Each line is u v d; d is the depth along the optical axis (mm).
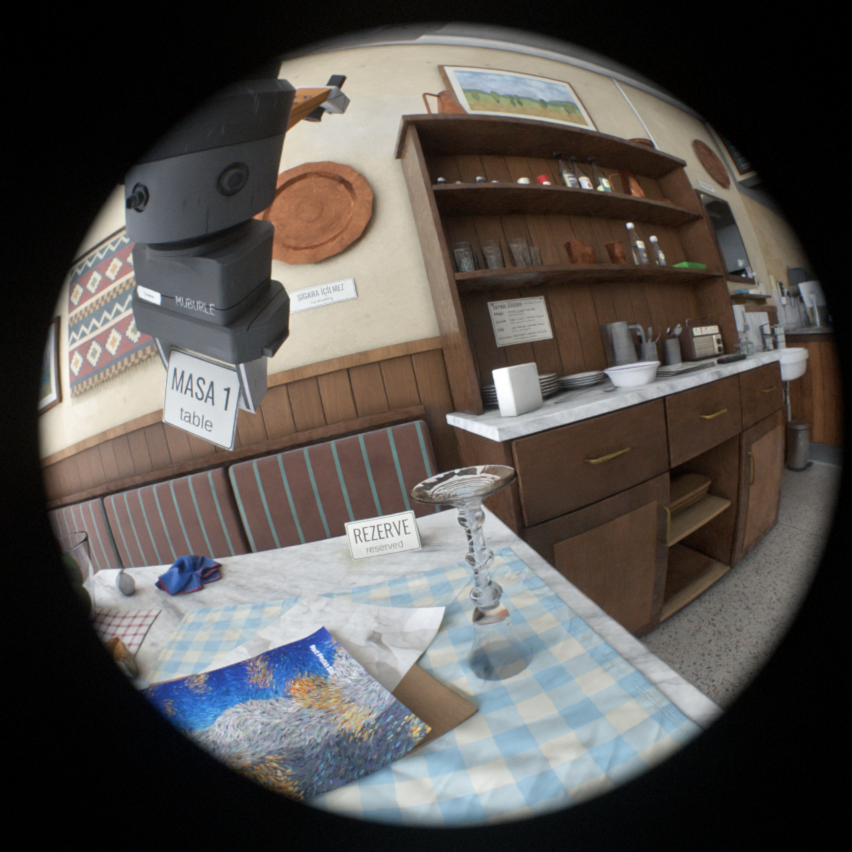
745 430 931
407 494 1097
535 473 759
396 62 1008
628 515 822
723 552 1043
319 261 1070
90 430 909
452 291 928
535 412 818
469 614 354
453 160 1098
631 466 814
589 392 967
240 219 125
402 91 1041
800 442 1476
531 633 300
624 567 838
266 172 120
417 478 1102
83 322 842
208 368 212
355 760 165
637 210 1134
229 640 332
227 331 160
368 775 153
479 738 184
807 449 1453
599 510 804
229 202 113
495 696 227
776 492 1032
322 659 297
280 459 1028
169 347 204
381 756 170
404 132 893
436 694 238
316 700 235
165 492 944
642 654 222
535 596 360
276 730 190
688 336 1224
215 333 161
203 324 158
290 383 1089
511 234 1166
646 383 895
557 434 762
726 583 1036
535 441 753
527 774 139
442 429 1198
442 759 168
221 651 307
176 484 955
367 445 1076
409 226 1118
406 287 1136
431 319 1162
